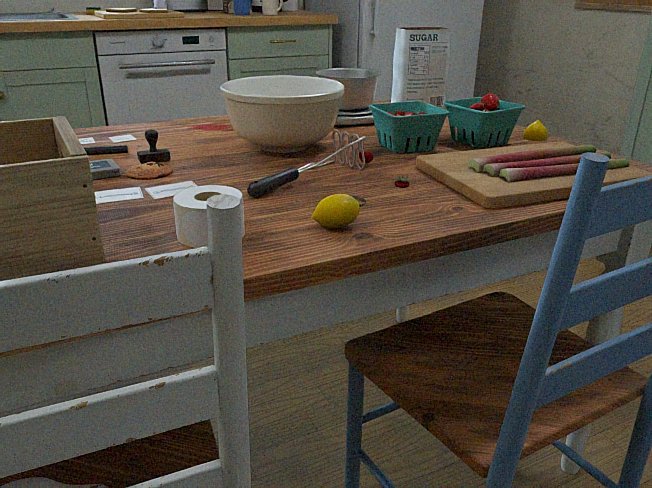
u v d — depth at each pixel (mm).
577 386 813
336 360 1828
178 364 802
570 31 3243
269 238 832
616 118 3083
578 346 1118
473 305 1253
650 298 2201
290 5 3299
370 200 976
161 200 967
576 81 3267
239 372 547
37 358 709
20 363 702
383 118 1230
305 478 1399
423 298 966
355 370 1114
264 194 990
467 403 966
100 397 513
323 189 1024
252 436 1524
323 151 1244
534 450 894
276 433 1535
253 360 1824
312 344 1906
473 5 3175
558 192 979
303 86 1339
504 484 820
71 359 729
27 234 677
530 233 928
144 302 478
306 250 797
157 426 546
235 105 1159
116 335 744
